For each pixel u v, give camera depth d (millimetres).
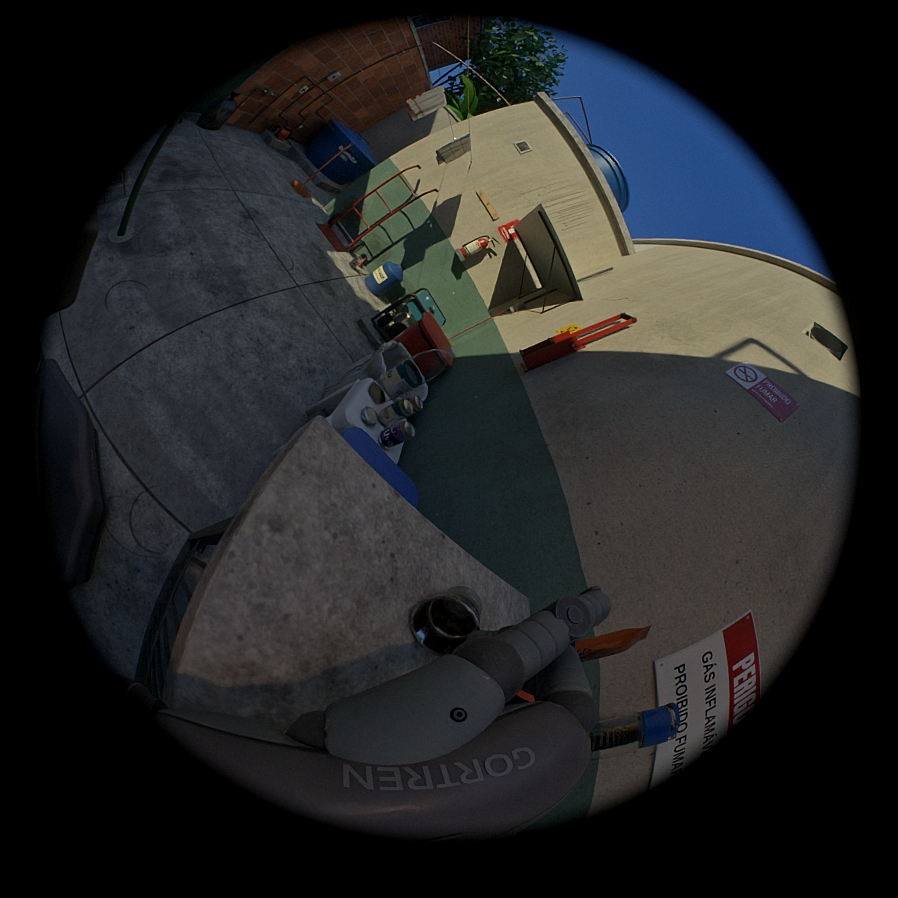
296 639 70
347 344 1562
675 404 486
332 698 61
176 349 508
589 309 1219
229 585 59
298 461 118
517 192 1657
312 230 1526
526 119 1010
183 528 412
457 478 783
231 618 52
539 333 1316
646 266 1311
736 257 631
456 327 2652
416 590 156
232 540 71
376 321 1958
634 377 652
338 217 1740
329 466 137
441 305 2546
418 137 2011
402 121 1763
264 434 823
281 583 80
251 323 873
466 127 1183
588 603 64
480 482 715
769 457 204
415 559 172
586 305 1287
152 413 401
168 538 351
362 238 2081
